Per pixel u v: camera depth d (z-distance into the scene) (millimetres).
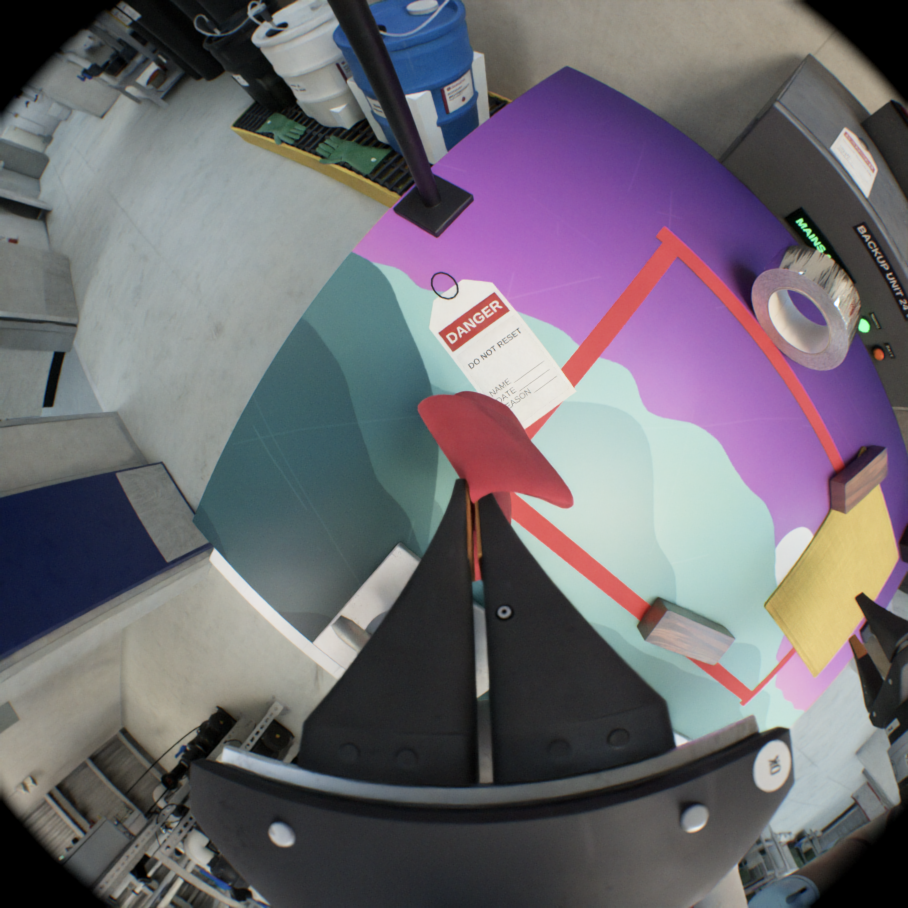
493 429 150
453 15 352
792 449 290
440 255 316
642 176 273
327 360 343
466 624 82
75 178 1218
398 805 50
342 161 883
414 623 82
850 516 278
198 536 1200
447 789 53
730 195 258
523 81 687
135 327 1222
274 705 1348
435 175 292
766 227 256
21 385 1058
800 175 190
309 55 472
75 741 1038
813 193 194
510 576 91
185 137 1055
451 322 322
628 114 258
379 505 356
